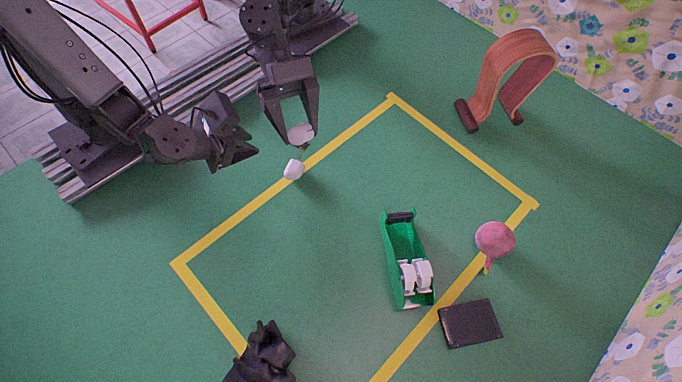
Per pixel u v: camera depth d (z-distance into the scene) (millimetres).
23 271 678
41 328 632
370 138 858
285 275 692
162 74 2093
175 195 767
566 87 963
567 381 620
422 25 1067
